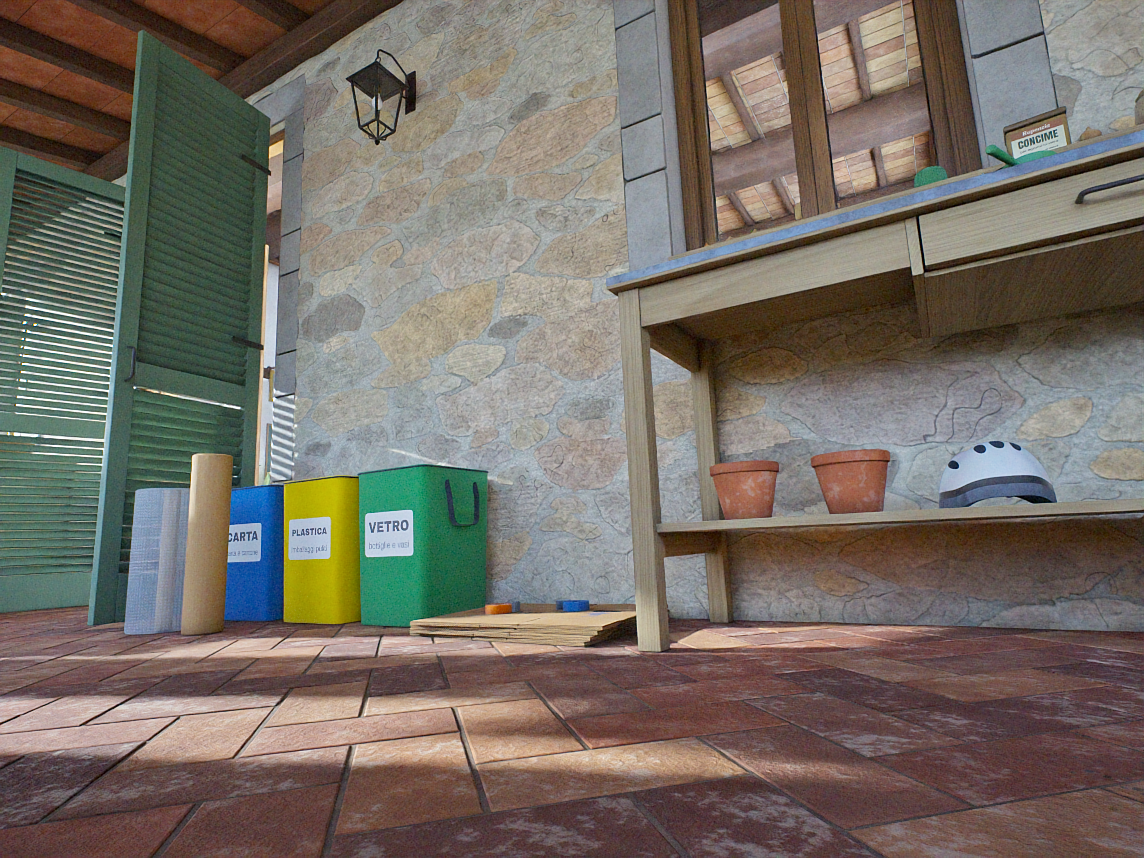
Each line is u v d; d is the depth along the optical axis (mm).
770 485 1556
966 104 1887
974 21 1763
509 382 2422
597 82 2395
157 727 958
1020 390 1600
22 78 3618
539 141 2505
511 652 1478
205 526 2137
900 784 625
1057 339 1574
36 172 3621
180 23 3348
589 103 2398
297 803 640
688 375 2060
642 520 1452
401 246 2833
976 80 1742
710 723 850
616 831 549
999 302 1407
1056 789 603
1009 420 1603
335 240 3070
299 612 2305
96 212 3815
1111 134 1431
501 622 1661
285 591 2357
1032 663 1146
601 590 2115
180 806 647
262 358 4527
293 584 2339
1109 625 1454
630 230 2237
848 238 1307
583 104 2413
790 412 1876
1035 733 769
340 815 607
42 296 3572
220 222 3031
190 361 2829
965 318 1505
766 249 1366
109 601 2407
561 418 2282
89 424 3627
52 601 3395
